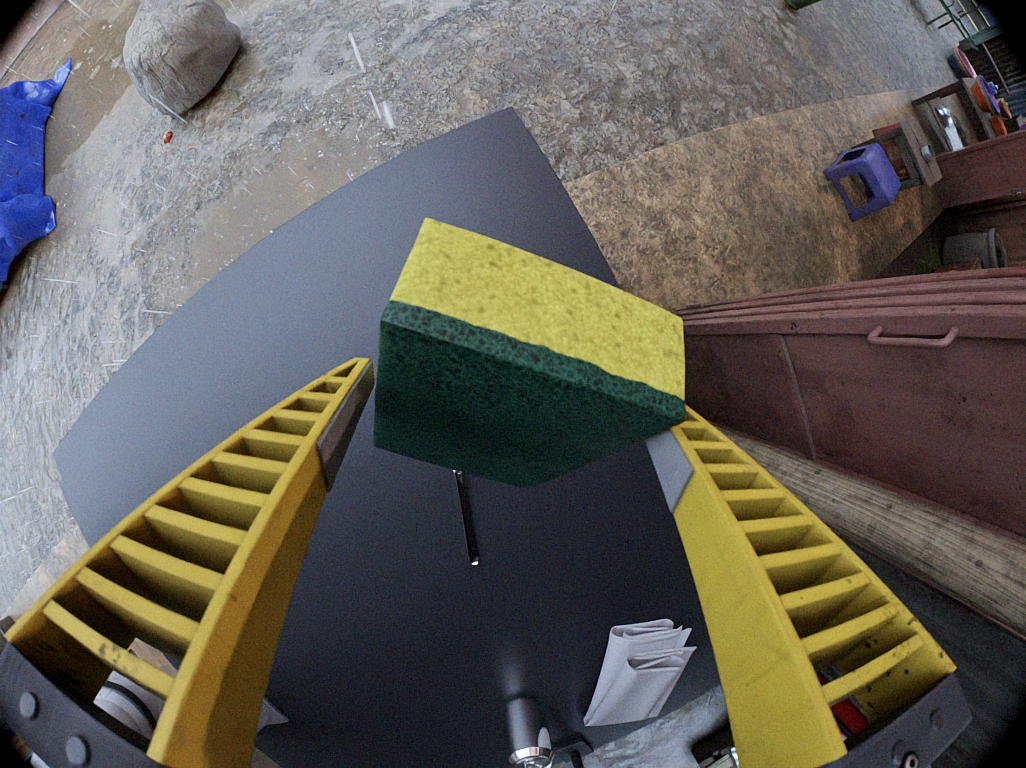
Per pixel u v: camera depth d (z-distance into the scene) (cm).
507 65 114.0
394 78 110.8
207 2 67.7
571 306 8.8
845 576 5.5
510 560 47.9
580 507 47.9
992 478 23.5
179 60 75.0
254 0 97.4
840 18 119.4
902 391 38.7
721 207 124.1
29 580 108.9
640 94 118.3
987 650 15.2
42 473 108.0
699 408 115.3
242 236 112.3
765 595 5.0
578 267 44.9
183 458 42.8
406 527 46.3
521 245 44.1
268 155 110.2
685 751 156.2
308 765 50.2
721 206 124.0
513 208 43.6
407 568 46.9
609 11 113.0
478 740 51.5
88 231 102.0
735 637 5.4
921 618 30.7
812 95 123.3
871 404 46.4
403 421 12.1
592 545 48.6
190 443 42.7
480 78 113.6
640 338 9.2
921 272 137.9
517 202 43.5
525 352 7.9
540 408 9.3
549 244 44.3
